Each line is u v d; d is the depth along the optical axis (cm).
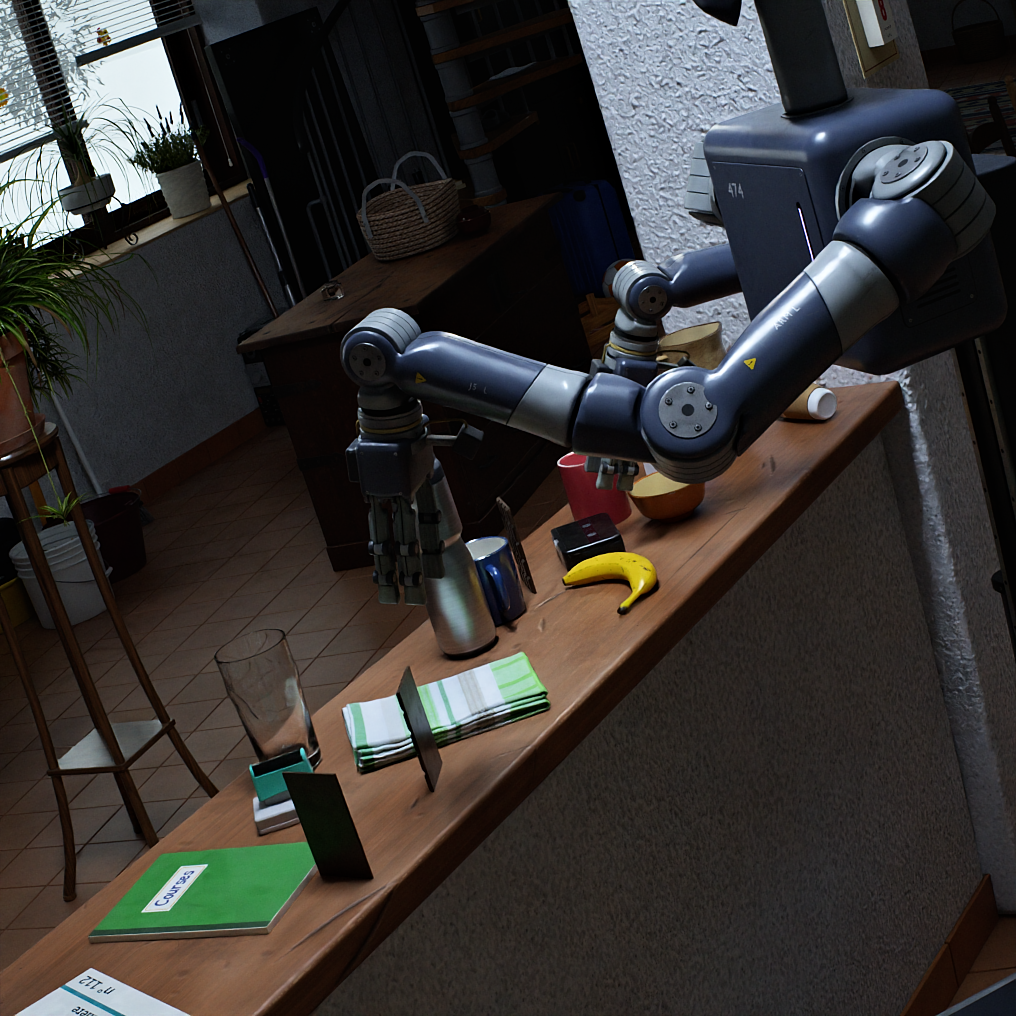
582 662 234.5
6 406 417.9
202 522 733.5
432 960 207.2
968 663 317.3
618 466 261.0
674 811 249.0
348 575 622.8
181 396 806.3
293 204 858.0
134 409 783.9
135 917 202.0
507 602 249.1
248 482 768.5
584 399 187.2
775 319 187.0
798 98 207.9
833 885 284.1
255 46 848.4
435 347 191.3
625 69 304.7
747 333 187.6
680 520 271.4
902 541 311.0
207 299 822.5
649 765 244.9
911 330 203.5
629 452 188.0
